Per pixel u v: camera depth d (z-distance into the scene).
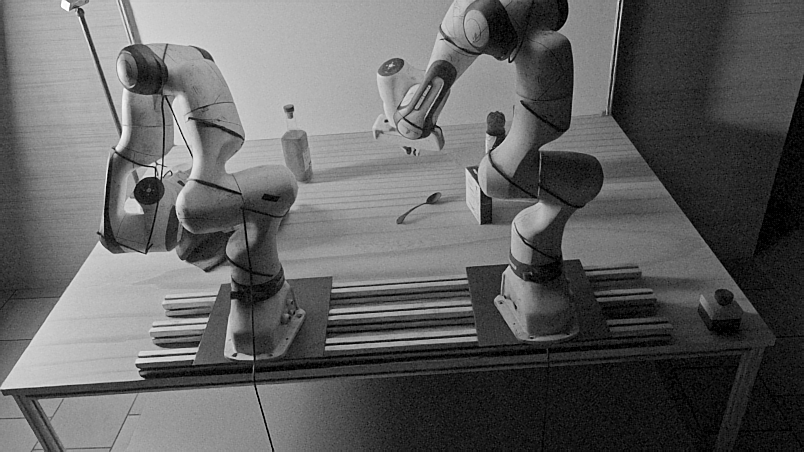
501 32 1.153
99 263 1.868
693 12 2.385
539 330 1.400
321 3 2.242
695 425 2.222
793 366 2.413
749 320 1.474
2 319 3.005
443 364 1.446
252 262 1.384
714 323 1.441
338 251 1.830
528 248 1.383
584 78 2.407
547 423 1.993
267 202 1.332
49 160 2.799
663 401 2.032
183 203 1.283
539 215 1.362
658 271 1.648
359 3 2.244
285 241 1.894
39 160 2.801
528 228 1.366
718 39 2.437
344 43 2.320
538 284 1.406
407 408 2.084
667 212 1.875
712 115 2.605
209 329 1.515
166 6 2.238
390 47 2.331
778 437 2.157
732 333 1.443
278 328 1.435
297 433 2.032
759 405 2.274
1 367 2.728
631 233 1.799
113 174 1.460
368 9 2.256
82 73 2.578
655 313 1.517
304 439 2.010
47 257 3.091
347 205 2.044
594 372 2.156
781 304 2.703
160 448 2.021
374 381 2.194
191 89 1.296
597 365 2.181
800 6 2.363
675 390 2.358
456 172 2.176
